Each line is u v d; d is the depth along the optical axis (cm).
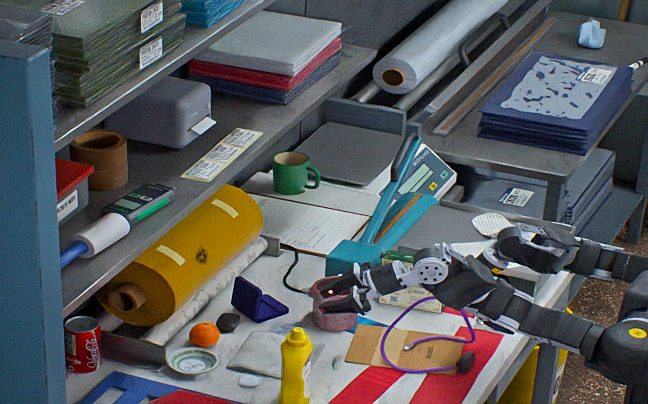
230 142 341.6
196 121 337.1
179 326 349.1
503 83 479.2
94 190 321.8
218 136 344.6
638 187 546.6
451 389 337.6
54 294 203.0
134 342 341.3
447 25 476.2
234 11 312.0
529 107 445.6
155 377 338.3
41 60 185.4
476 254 373.8
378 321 359.5
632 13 566.3
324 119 453.1
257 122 351.1
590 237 520.8
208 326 347.0
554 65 471.0
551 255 334.3
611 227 526.9
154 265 339.1
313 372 341.6
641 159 541.0
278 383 337.7
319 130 438.2
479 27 480.4
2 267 200.2
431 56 461.8
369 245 370.3
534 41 504.6
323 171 417.5
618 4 566.5
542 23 517.6
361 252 367.4
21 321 203.7
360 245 370.1
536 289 369.6
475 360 347.2
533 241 335.3
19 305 202.4
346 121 447.2
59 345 207.8
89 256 298.5
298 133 438.9
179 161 334.1
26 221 195.0
